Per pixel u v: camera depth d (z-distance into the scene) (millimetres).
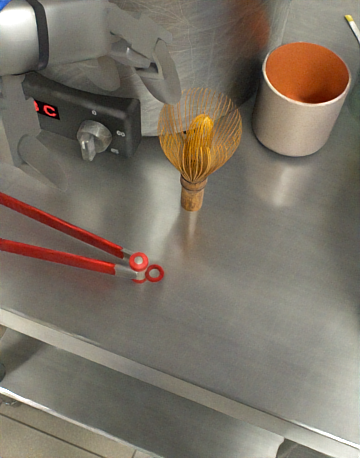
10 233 506
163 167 550
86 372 1046
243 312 479
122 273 477
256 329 472
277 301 485
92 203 526
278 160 562
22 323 486
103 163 549
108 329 465
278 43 557
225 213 527
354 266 506
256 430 1009
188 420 1012
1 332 1282
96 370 1049
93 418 1006
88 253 500
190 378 449
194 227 518
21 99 319
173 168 550
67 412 1009
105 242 479
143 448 985
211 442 995
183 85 491
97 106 489
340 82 536
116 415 1010
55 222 490
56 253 471
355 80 622
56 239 505
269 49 534
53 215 517
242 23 463
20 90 317
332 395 447
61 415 1012
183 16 427
